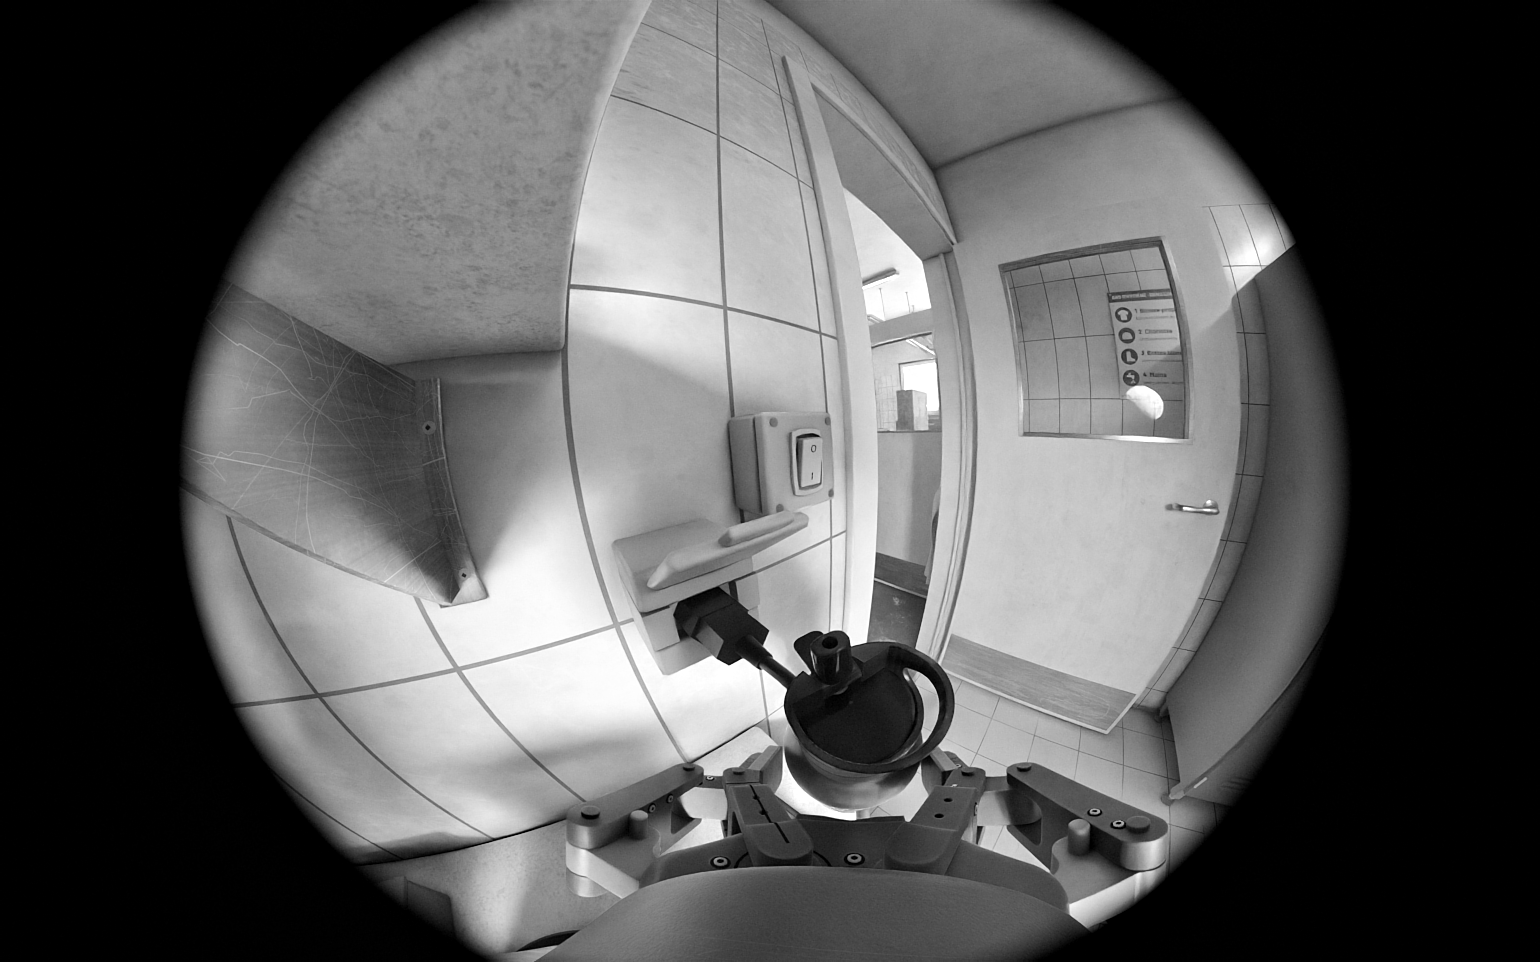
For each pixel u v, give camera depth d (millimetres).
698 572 107
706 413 202
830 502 307
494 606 117
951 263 782
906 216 613
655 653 129
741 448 202
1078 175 324
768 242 217
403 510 68
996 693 808
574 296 131
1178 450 327
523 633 127
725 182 176
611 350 153
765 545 113
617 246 139
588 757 145
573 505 149
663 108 116
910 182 468
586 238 125
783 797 168
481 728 96
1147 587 400
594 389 150
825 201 248
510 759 104
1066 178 363
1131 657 400
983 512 877
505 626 120
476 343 88
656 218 150
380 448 56
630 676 175
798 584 288
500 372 113
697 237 173
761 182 200
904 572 1795
